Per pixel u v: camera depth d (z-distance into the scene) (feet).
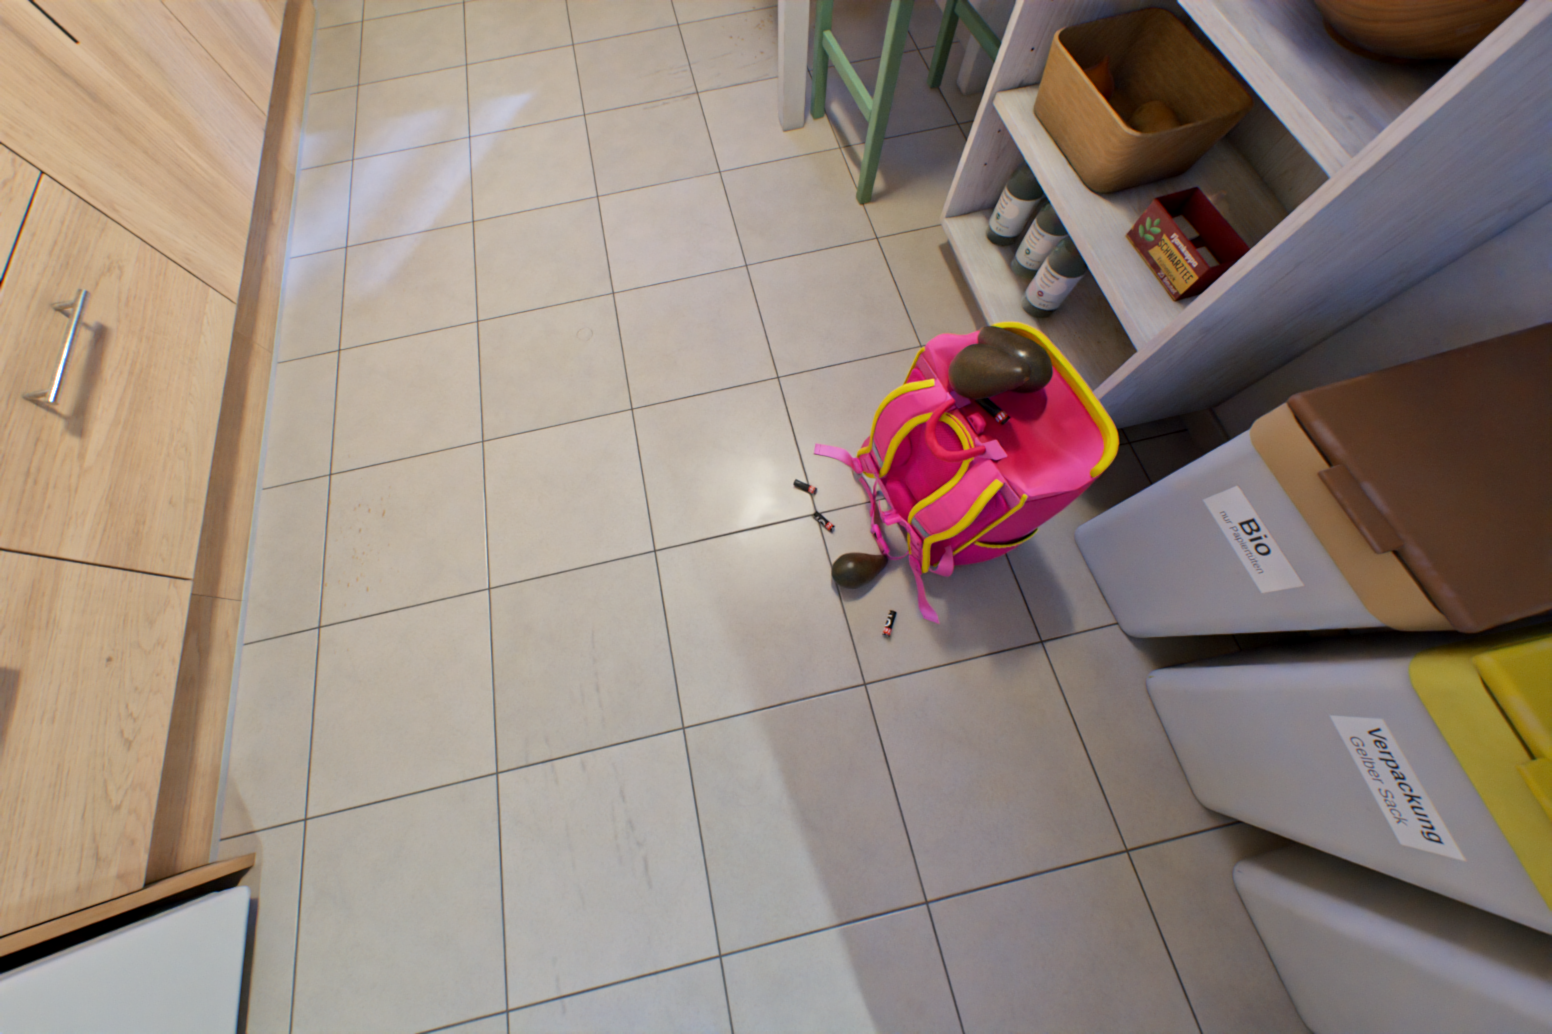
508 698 2.889
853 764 2.704
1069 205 2.516
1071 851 2.532
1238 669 2.219
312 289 3.986
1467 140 1.358
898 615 2.956
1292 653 2.250
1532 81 1.215
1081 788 2.623
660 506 3.247
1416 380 1.650
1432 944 1.706
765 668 2.887
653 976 2.432
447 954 2.495
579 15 5.055
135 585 2.428
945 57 4.255
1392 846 1.718
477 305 3.863
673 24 4.942
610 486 3.309
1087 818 2.577
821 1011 2.362
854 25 4.821
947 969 2.395
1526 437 1.569
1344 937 1.959
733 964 2.435
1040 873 2.507
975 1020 2.329
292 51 4.709
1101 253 2.407
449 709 2.882
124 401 2.556
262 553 3.251
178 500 2.699
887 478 3.094
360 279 4.000
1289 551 1.833
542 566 3.145
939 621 2.935
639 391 3.545
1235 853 2.502
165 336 2.822
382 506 3.328
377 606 3.102
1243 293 1.858
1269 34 1.625
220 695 2.874
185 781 2.620
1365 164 1.380
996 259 3.444
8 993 1.713
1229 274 1.789
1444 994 1.665
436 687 2.926
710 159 4.291
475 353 3.713
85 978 1.894
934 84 4.439
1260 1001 2.310
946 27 4.045
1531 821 1.352
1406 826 1.657
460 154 4.440
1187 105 2.495
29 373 2.222
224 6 3.768
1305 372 2.589
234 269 3.350
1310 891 2.123
